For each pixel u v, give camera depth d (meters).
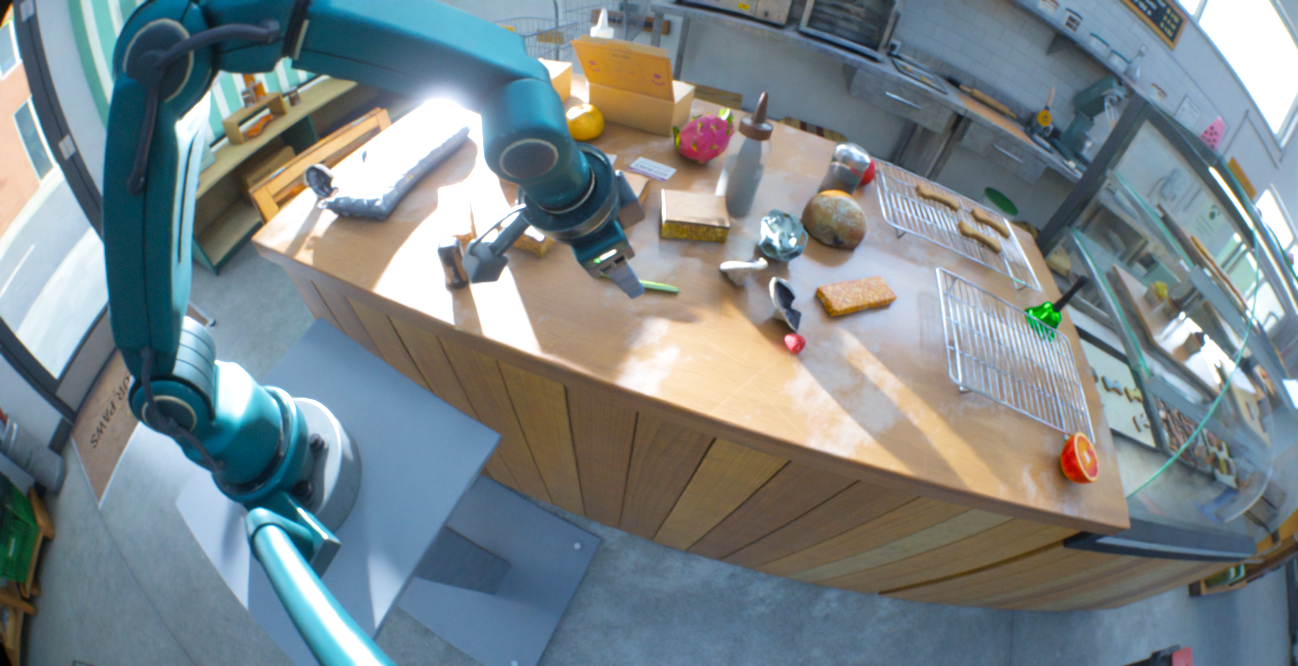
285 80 1.594
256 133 1.377
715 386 0.411
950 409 0.437
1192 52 0.893
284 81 1.590
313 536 0.227
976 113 1.539
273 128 1.451
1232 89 0.797
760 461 0.486
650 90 0.641
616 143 0.674
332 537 0.241
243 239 1.490
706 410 0.393
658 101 0.666
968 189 2.432
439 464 0.368
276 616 0.230
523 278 0.458
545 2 2.260
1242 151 0.986
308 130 1.685
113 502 0.594
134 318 0.103
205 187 1.128
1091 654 0.880
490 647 0.850
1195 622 0.829
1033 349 0.537
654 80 0.608
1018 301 0.609
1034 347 0.540
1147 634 0.876
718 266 0.518
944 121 1.631
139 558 0.556
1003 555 0.566
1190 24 0.780
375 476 0.345
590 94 0.691
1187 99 1.119
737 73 2.391
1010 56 1.673
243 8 0.075
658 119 0.692
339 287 0.430
